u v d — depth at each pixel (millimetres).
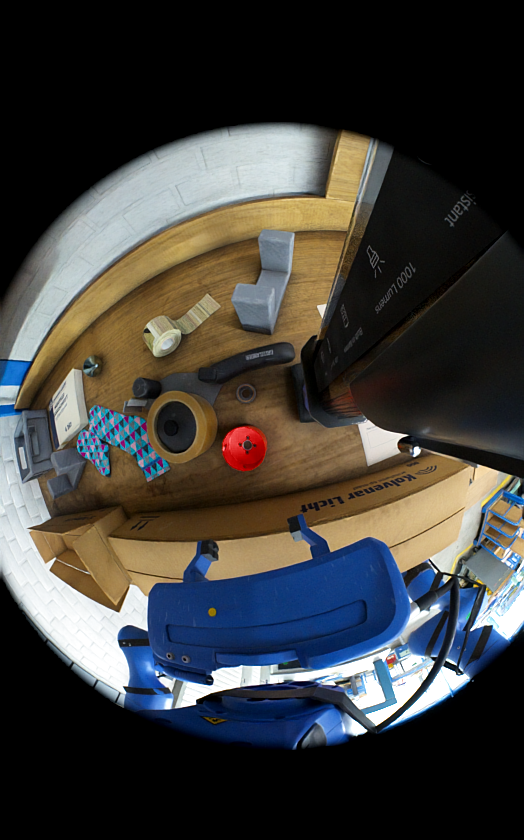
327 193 135
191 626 77
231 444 301
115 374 291
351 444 306
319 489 306
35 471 218
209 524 256
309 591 90
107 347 282
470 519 1302
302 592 90
